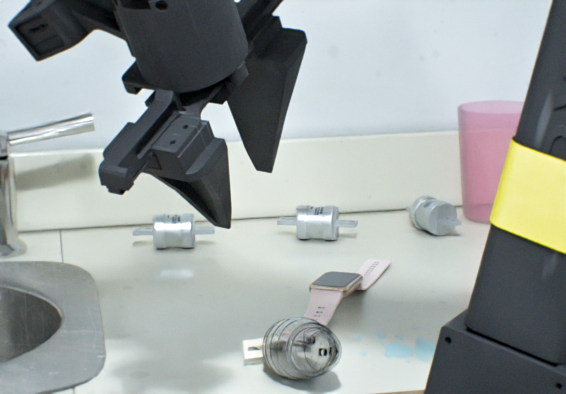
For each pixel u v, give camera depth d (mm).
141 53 712
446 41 1287
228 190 755
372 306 1023
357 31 1271
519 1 1290
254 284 1082
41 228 1249
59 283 1087
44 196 1243
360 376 885
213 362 915
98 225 1257
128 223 1261
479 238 1201
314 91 1277
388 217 1277
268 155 803
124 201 1256
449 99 1300
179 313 1015
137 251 1180
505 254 602
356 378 882
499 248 603
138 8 691
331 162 1280
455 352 618
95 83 1242
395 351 926
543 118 582
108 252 1178
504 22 1292
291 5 1256
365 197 1292
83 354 928
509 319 608
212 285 1081
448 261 1134
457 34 1287
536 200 589
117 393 864
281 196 1279
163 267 1132
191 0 687
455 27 1285
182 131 710
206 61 709
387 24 1274
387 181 1292
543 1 1294
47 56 760
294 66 768
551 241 590
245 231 1237
